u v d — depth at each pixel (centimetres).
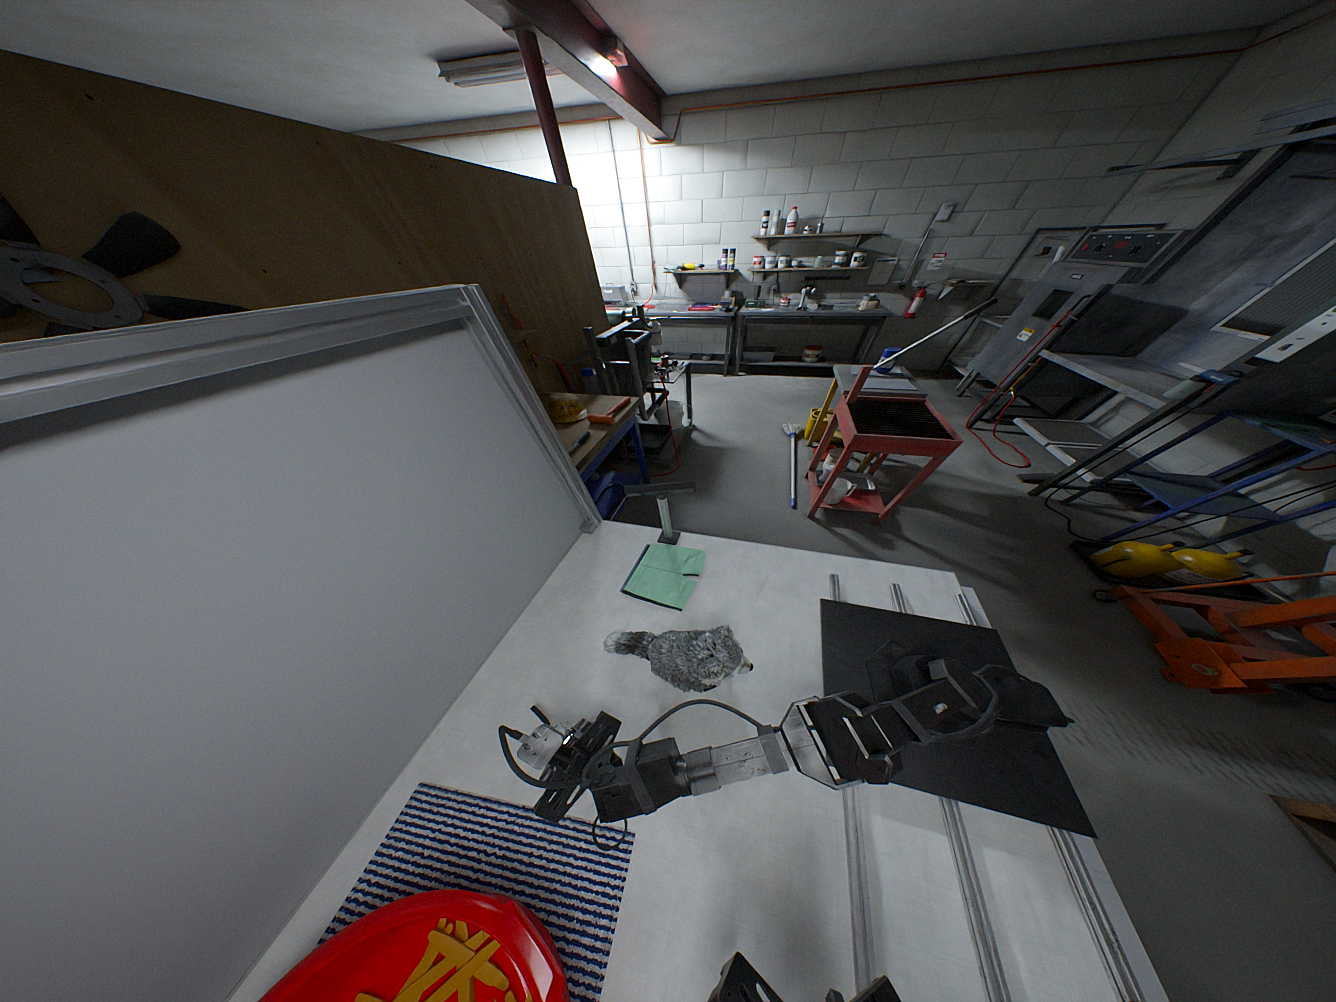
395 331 36.5
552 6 144.1
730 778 36.6
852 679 61.8
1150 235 185.5
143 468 25.3
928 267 317.6
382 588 45.1
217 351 25.7
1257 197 151.0
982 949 38.5
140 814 29.0
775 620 74.2
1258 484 162.4
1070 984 37.4
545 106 148.4
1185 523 185.5
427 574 51.3
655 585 81.7
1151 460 207.2
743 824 48.4
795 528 190.8
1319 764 101.7
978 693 48.8
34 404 19.4
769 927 41.1
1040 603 148.2
